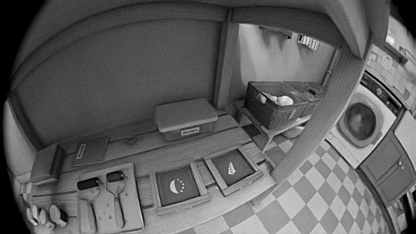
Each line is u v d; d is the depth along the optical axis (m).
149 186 0.373
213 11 0.397
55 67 0.205
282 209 0.609
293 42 0.750
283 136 1.087
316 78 1.264
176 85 0.623
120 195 0.319
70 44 0.210
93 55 0.316
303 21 0.205
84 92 0.378
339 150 0.966
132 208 0.300
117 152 0.442
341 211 0.539
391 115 0.386
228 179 0.433
